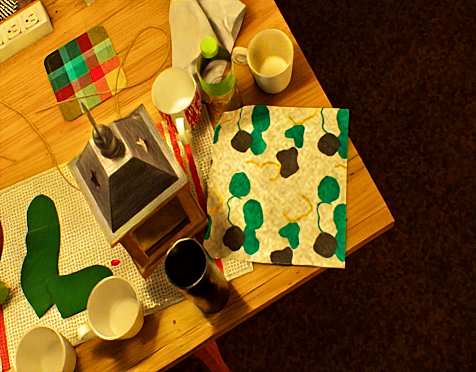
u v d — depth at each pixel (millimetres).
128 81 1273
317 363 1761
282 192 1143
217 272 969
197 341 1081
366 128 1968
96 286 1053
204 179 1174
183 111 1125
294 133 1177
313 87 1206
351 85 2024
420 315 1761
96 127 837
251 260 1107
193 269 885
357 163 1142
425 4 2080
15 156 1256
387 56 2039
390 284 1801
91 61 1299
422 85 1987
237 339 1816
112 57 1294
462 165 1883
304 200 1131
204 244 1122
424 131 1936
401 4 2093
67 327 1121
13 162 1252
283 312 1821
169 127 1177
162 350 1085
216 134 1188
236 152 1182
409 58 2024
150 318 1107
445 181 1875
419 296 1778
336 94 2022
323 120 1177
